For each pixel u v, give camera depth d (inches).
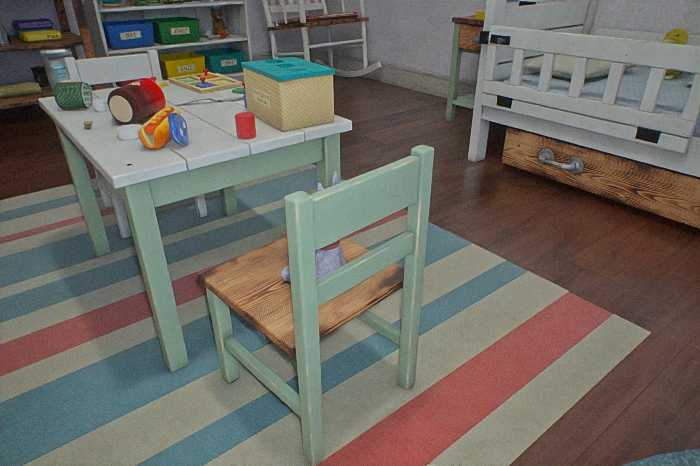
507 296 51.71
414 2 125.78
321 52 162.59
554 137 73.02
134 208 34.78
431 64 127.65
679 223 65.91
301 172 82.51
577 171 71.91
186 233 64.25
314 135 41.24
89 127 41.53
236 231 64.63
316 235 26.34
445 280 54.40
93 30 120.30
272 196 74.15
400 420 37.89
